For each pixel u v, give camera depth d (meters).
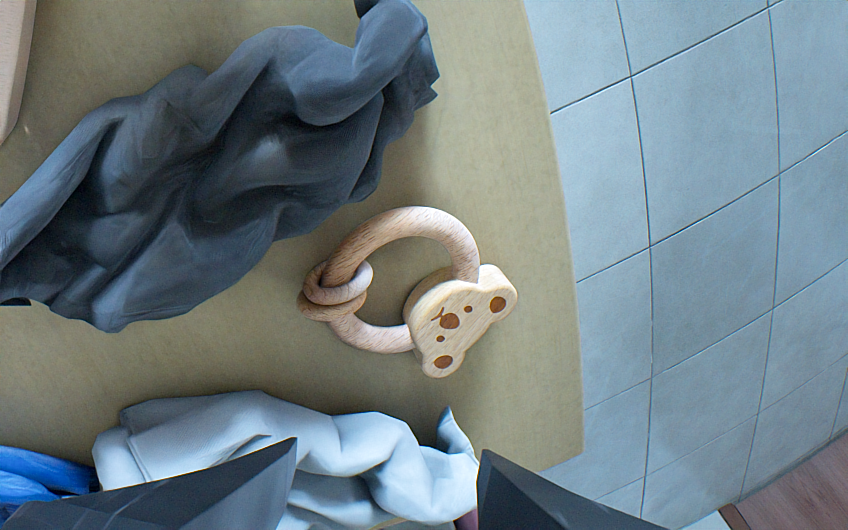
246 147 0.213
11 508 0.300
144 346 0.281
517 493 0.095
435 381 0.265
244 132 0.218
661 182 1.025
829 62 0.885
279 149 0.203
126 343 0.282
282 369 0.274
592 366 1.145
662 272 1.067
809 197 0.960
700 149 0.993
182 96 0.201
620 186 1.043
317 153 0.199
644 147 1.016
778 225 0.991
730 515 1.150
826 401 1.060
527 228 0.241
